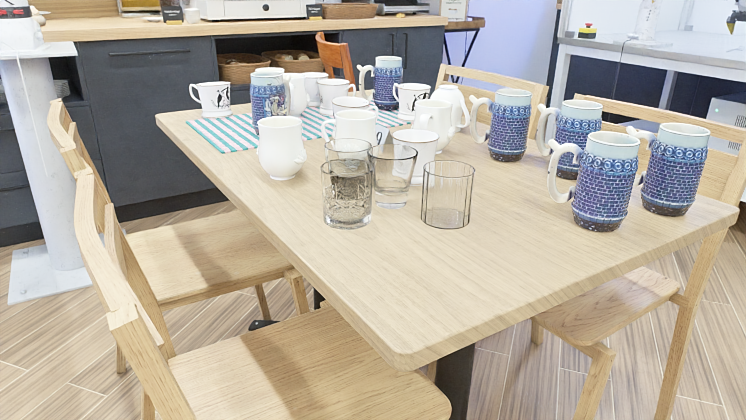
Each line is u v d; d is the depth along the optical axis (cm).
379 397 88.7
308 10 263.2
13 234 229.0
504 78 164.1
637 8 317.5
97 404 146.5
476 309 62.8
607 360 101.7
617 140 82.4
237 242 138.8
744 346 174.2
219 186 102.5
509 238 80.1
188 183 258.9
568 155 101.3
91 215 66.4
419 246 77.2
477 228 83.1
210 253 133.1
